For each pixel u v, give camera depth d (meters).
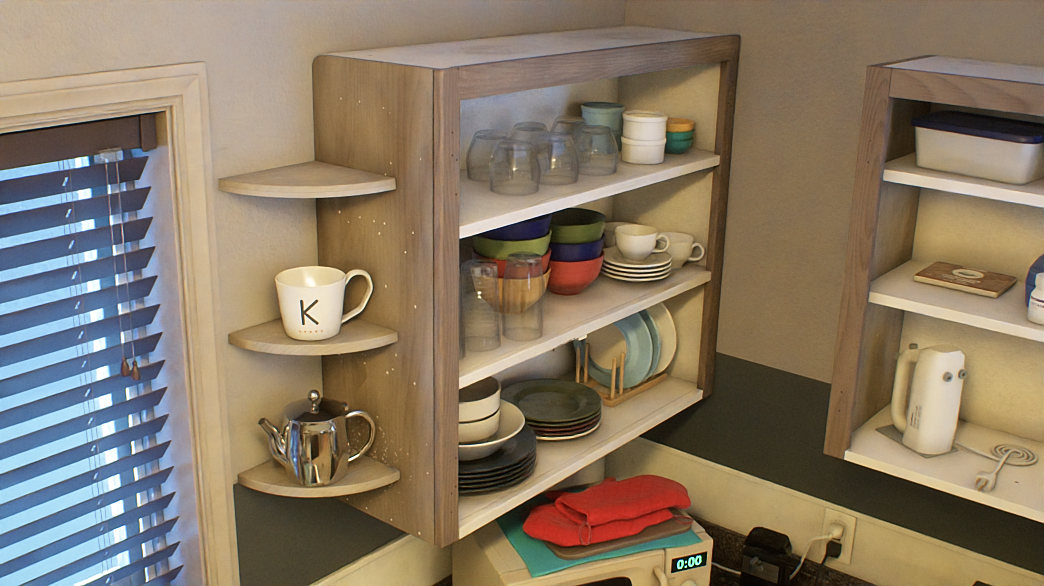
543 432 2.179
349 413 1.857
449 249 1.715
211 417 1.774
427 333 1.764
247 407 1.846
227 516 1.837
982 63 1.927
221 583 1.865
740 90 2.306
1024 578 2.153
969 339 2.109
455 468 1.843
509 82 1.740
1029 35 1.925
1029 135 1.748
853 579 2.385
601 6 2.368
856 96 2.151
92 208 1.599
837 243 2.247
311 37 1.784
